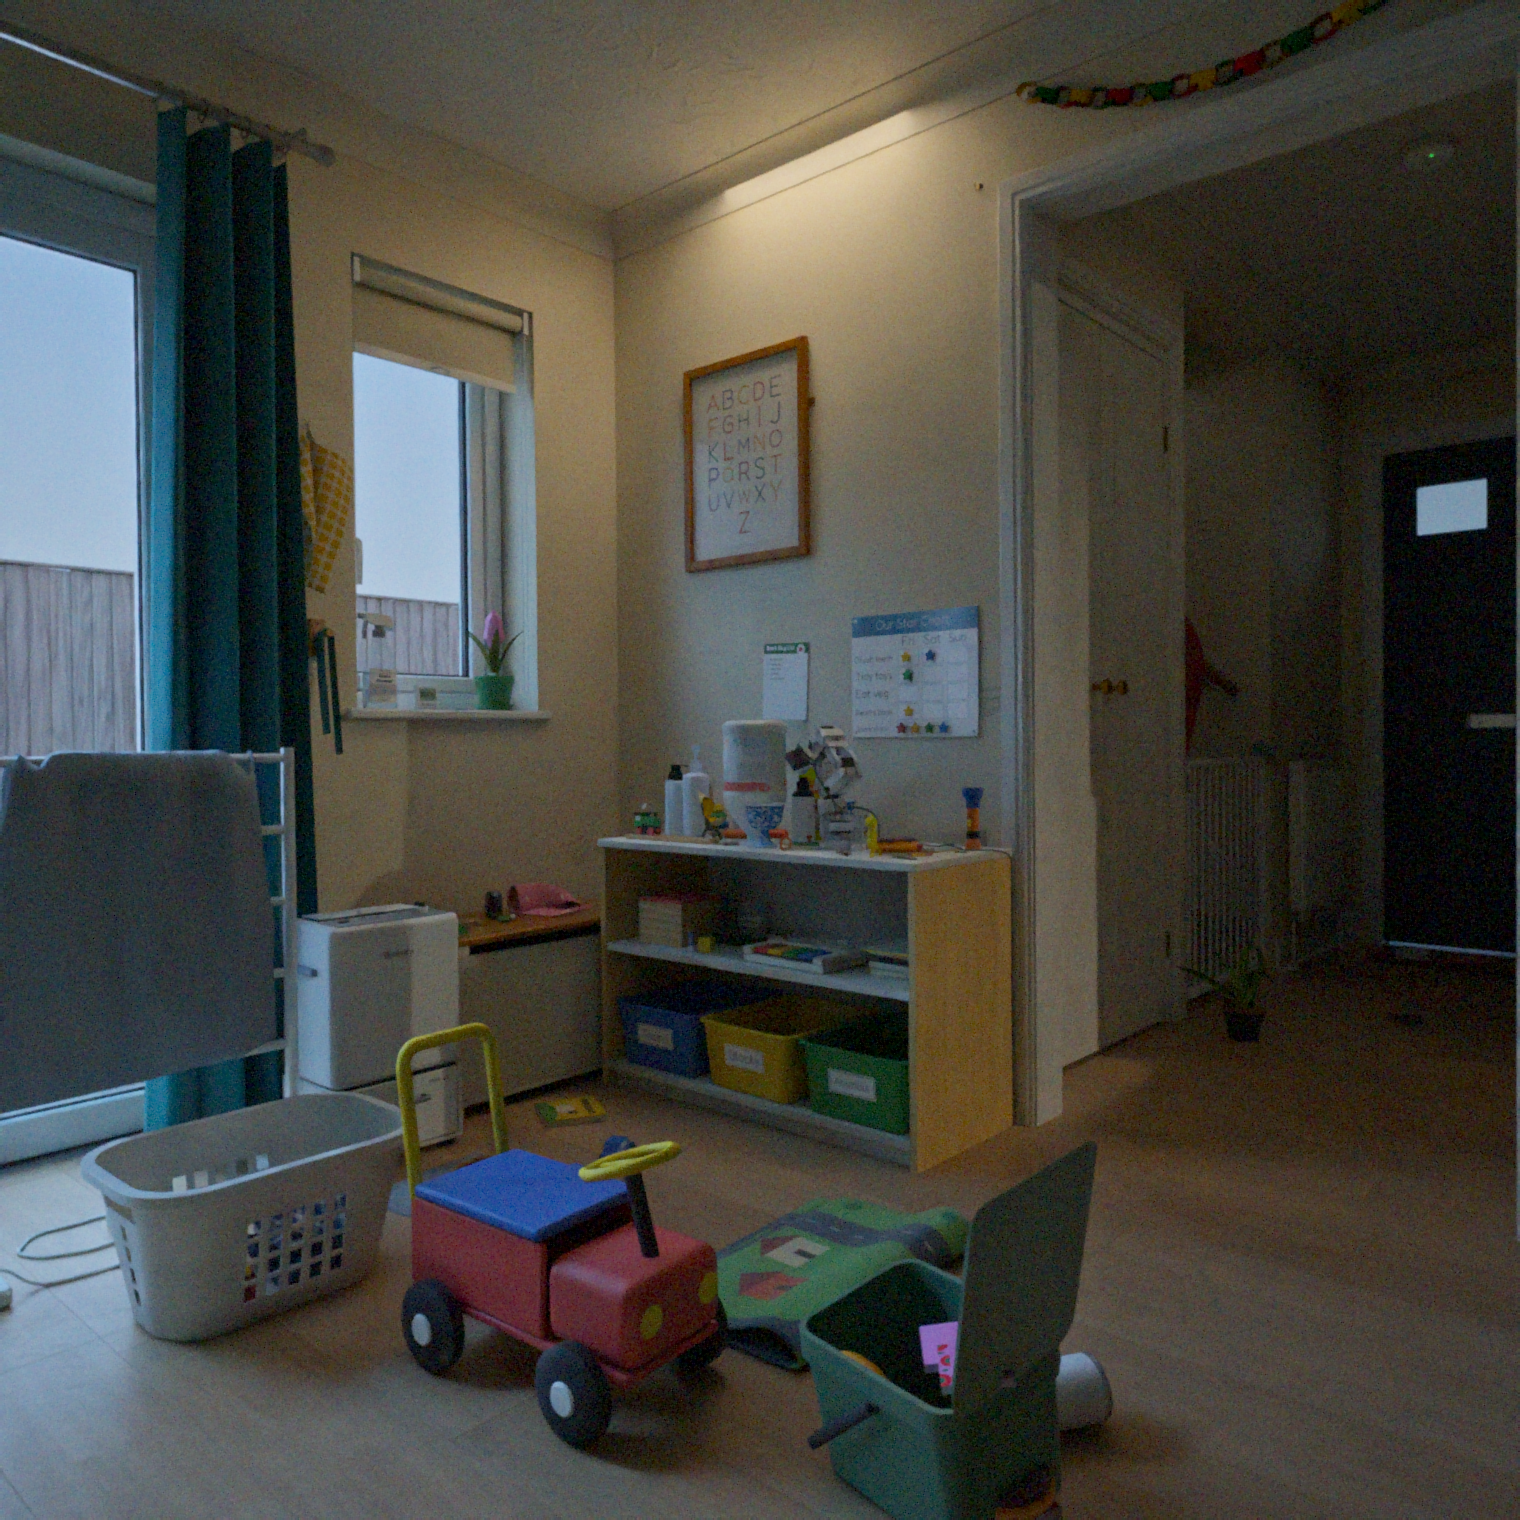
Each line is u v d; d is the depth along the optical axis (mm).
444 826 3012
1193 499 4352
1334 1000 3754
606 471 3425
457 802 3042
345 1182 1798
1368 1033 3336
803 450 2941
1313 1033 3341
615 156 2998
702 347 3205
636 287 3379
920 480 2736
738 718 3138
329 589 2772
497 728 3136
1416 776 4684
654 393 3336
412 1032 2408
